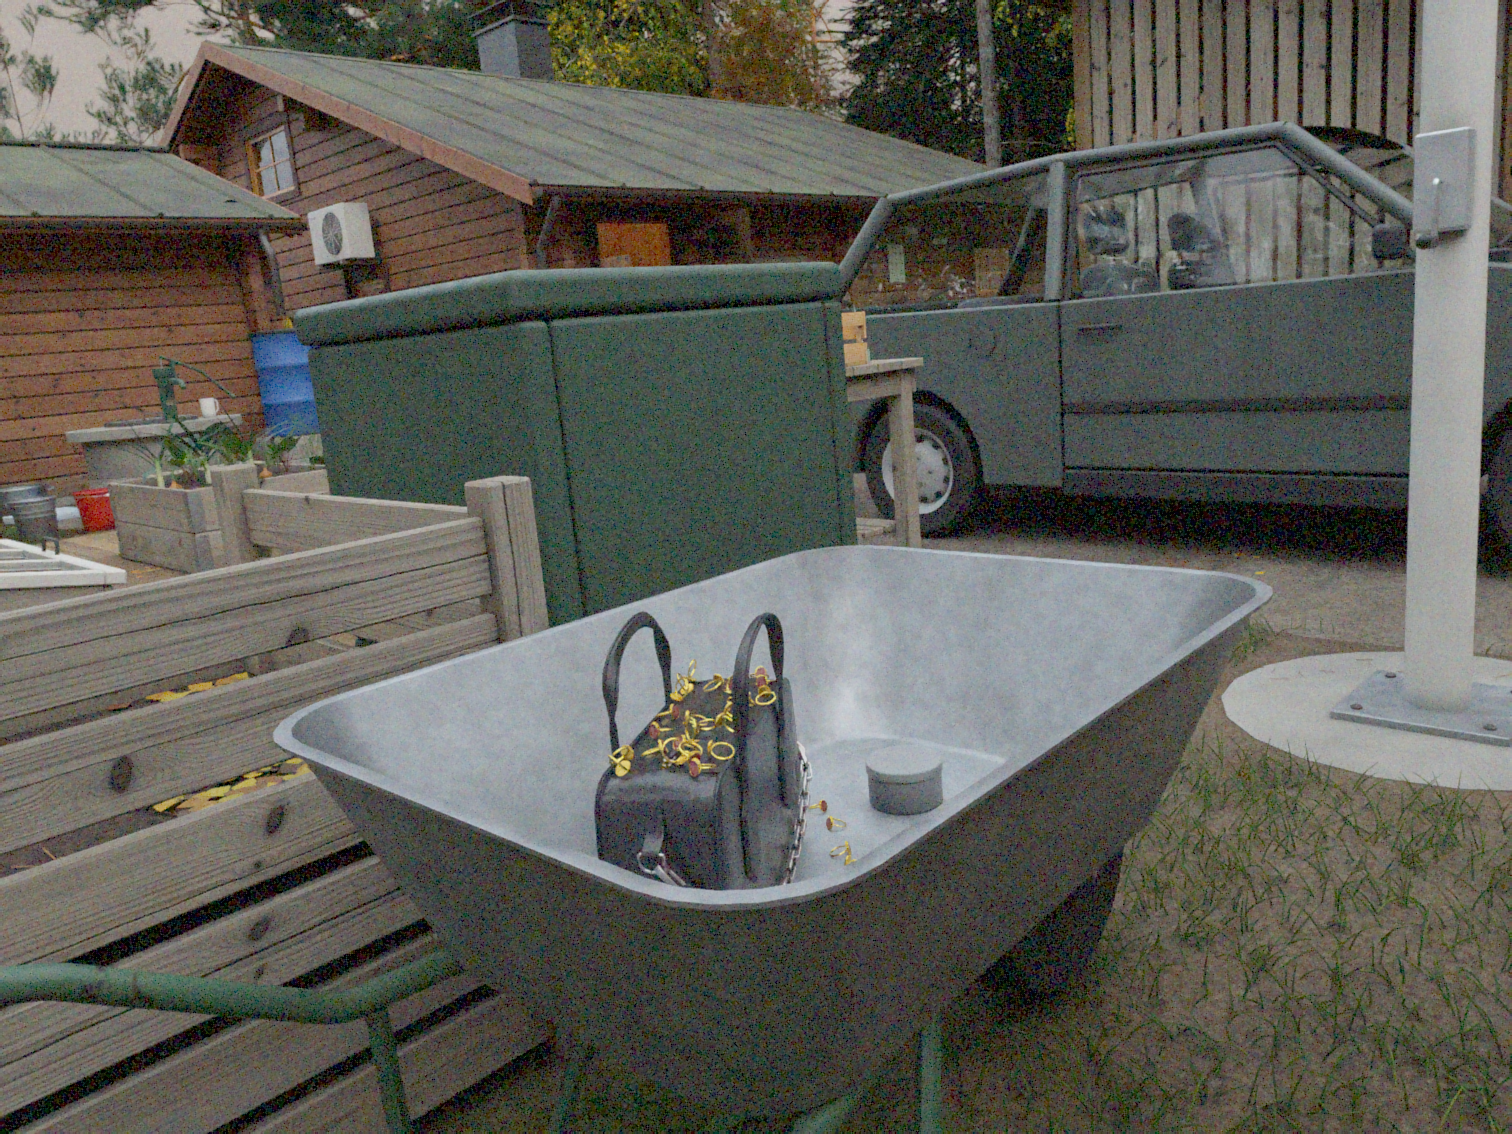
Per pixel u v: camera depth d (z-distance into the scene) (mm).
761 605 1474
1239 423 3647
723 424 1837
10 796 996
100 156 10915
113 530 7292
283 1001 953
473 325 1646
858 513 5412
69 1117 1049
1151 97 6086
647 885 643
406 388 1803
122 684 1053
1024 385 4167
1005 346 4189
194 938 1119
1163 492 3873
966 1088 1321
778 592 1503
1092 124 6364
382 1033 1018
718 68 21653
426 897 948
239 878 1147
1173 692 1026
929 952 806
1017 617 1388
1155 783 1121
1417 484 2247
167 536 5510
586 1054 1194
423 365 1752
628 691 1291
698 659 1376
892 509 4746
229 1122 1179
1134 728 976
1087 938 1528
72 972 849
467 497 1338
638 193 9302
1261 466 3626
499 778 1151
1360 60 5365
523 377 1570
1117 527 4526
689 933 657
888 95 21083
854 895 662
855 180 12469
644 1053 814
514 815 1152
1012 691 1379
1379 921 1584
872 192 11882
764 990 684
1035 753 783
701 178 10504
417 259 11041
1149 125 6123
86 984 852
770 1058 736
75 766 1031
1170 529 4396
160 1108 1107
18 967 830
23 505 7112
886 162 14618
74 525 7787
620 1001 786
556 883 738
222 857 1133
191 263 9719
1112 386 3928
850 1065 783
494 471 1671
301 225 9768
